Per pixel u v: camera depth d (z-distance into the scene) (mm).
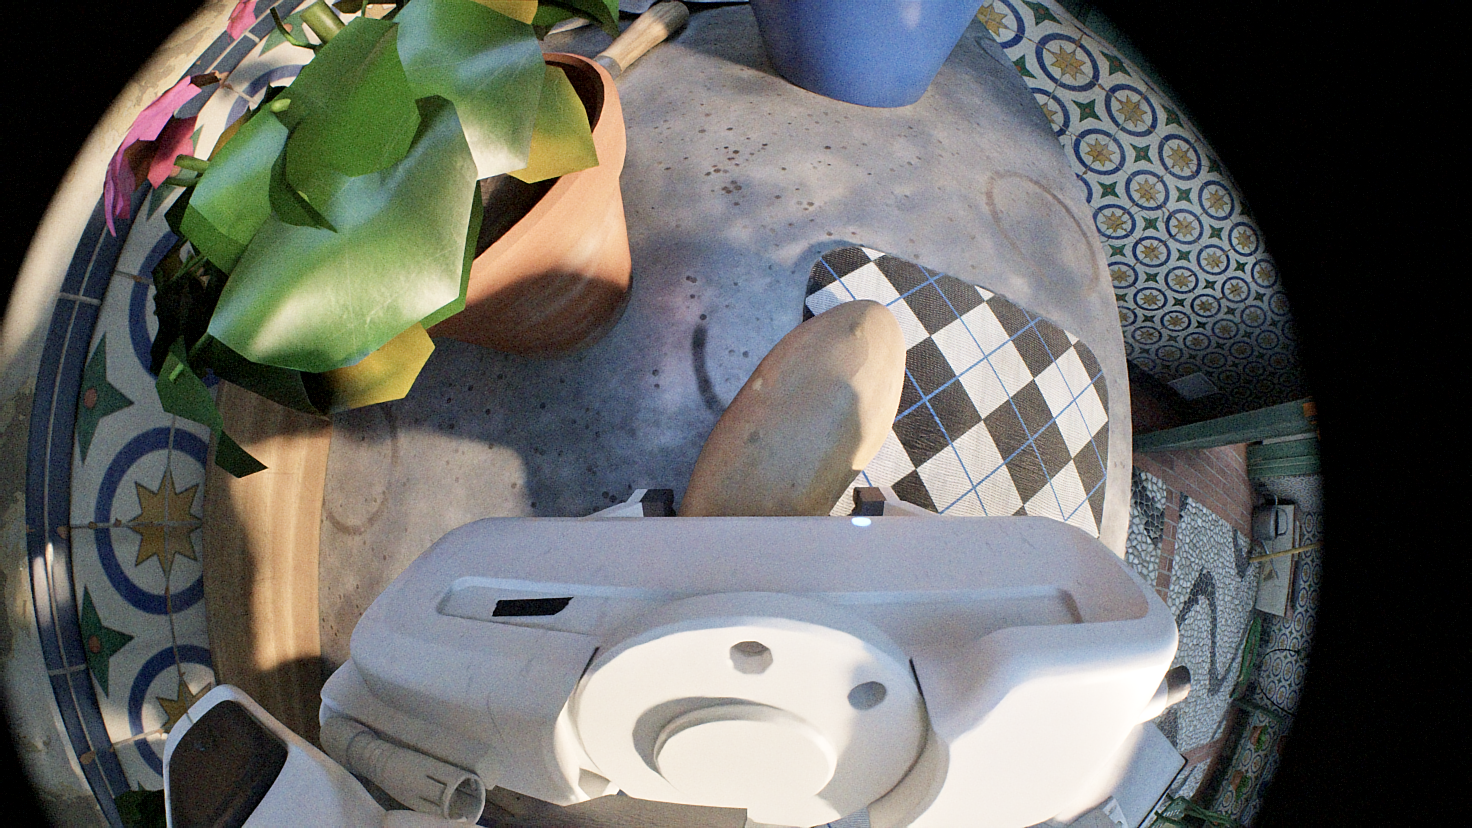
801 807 67
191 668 151
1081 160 225
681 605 59
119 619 94
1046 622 55
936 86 143
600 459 203
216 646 163
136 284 72
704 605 57
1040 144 124
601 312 172
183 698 139
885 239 167
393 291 52
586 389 204
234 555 179
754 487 133
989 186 145
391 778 58
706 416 191
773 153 178
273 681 210
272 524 209
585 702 66
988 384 155
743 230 185
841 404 125
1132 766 187
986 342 154
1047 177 129
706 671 56
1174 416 611
